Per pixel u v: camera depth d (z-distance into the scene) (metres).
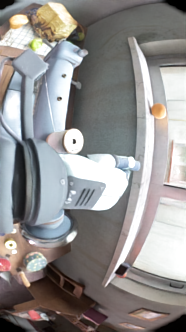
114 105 0.352
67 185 0.073
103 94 0.380
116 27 0.264
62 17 0.114
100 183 0.095
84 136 0.458
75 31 0.251
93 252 0.445
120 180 0.110
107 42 0.327
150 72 0.309
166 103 0.302
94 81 0.407
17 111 0.255
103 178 0.098
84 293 0.555
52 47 0.126
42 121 0.148
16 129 0.266
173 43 0.144
